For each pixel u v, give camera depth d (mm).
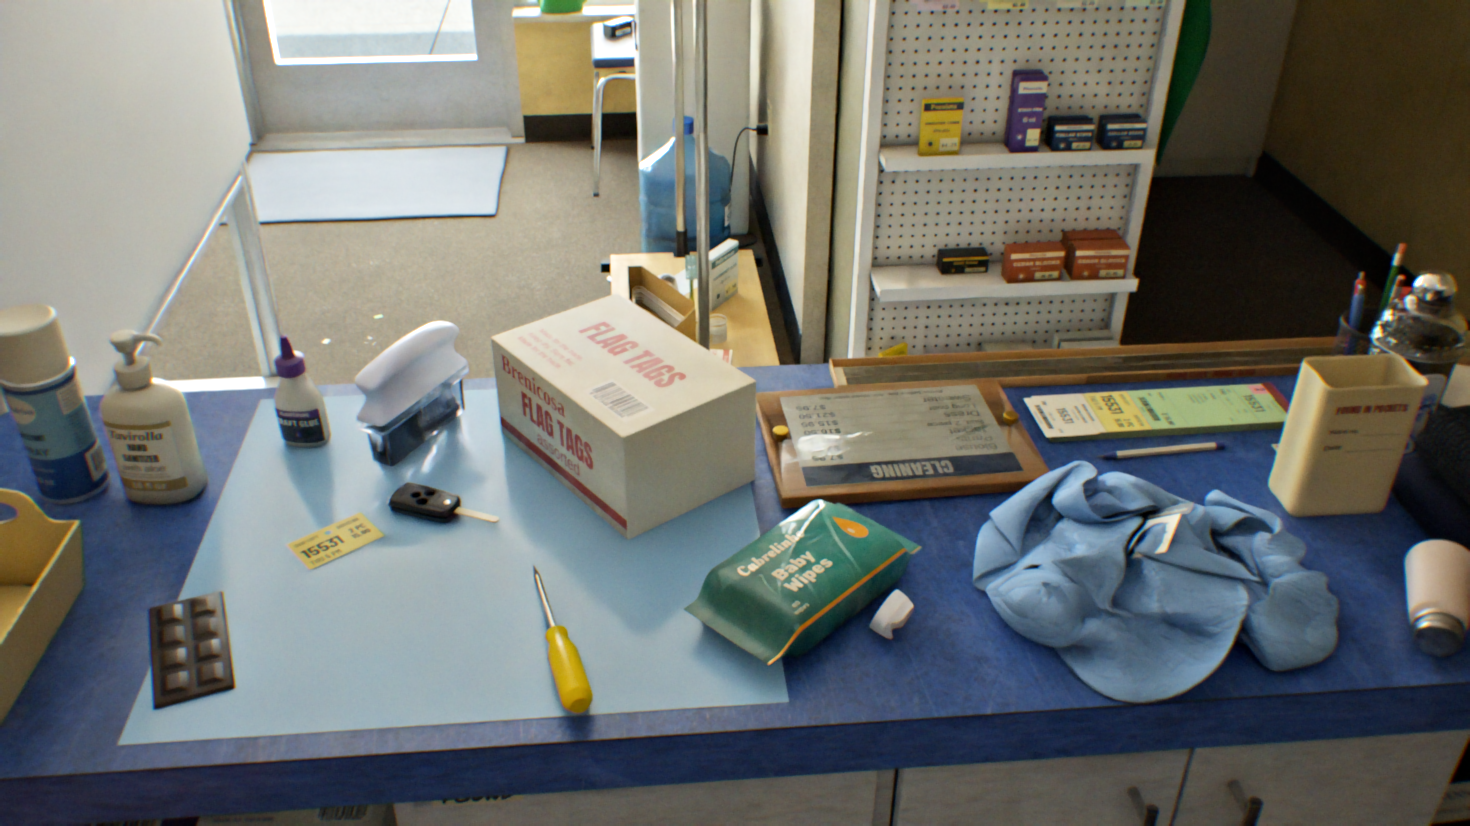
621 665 1083
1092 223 2809
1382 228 3681
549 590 1164
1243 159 4397
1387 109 3631
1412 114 3518
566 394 1224
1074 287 2751
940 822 1139
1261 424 1391
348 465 1331
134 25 1964
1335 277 3758
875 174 2679
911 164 2606
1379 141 3676
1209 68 4161
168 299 2101
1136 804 1122
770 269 3783
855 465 1304
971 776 1110
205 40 2311
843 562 1119
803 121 3039
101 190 1805
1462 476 1198
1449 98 3358
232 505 1271
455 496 1260
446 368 1367
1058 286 2746
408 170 4417
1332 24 3890
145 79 2000
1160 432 1382
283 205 4159
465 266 3798
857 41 2674
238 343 3402
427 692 1055
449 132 4732
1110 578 1122
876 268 2807
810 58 2884
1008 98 2636
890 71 2582
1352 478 1241
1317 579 1109
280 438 1373
